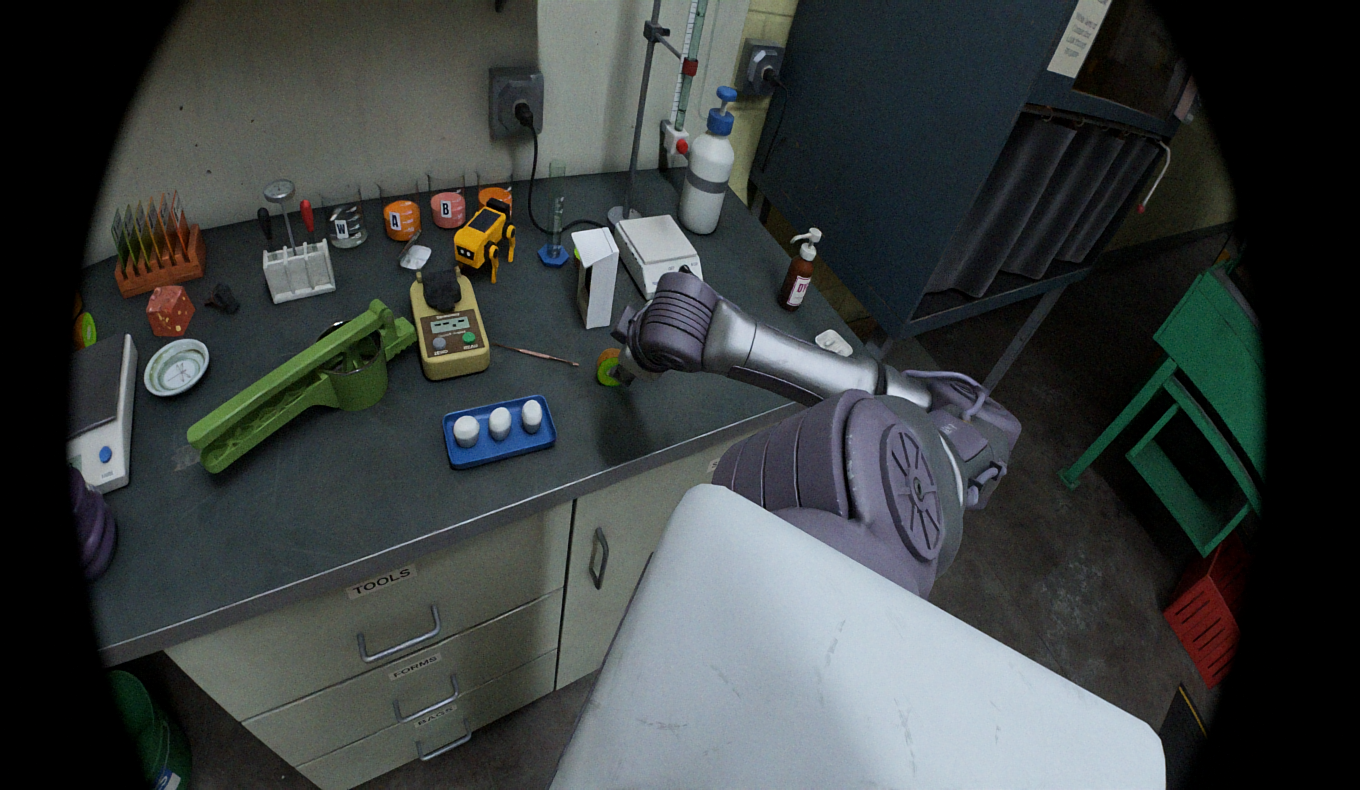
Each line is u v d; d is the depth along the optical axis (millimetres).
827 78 1192
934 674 144
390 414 735
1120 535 2281
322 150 900
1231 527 1780
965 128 941
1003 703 143
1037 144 1015
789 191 1379
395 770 1227
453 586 774
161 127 719
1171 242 5035
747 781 119
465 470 711
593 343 905
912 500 240
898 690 140
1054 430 2622
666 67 1147
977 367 2778
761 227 1256
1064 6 735
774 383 532
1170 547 2319
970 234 1136
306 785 1155
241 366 722
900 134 1065
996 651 154
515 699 1228
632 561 1049
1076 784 132
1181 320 1842
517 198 1108
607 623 1205
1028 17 791
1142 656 1901
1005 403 2651
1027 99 841
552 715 1390
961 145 956
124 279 720
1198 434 2097
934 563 251
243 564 570
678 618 139
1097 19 787
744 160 1464
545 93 1053
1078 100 928
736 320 523
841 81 1160
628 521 927
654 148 1269
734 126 1372
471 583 794
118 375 605
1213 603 1835
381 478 676
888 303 1185
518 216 1071
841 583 155
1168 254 5069
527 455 746
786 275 1055
